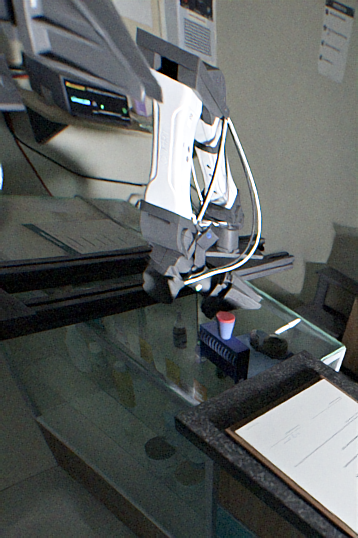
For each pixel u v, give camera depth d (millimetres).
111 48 308
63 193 2050
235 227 910
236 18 2129
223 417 503
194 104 586
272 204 2596
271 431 508
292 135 2276
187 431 476
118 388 1068
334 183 2283
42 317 610
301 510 440
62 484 1404
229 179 806
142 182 2336
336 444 531
